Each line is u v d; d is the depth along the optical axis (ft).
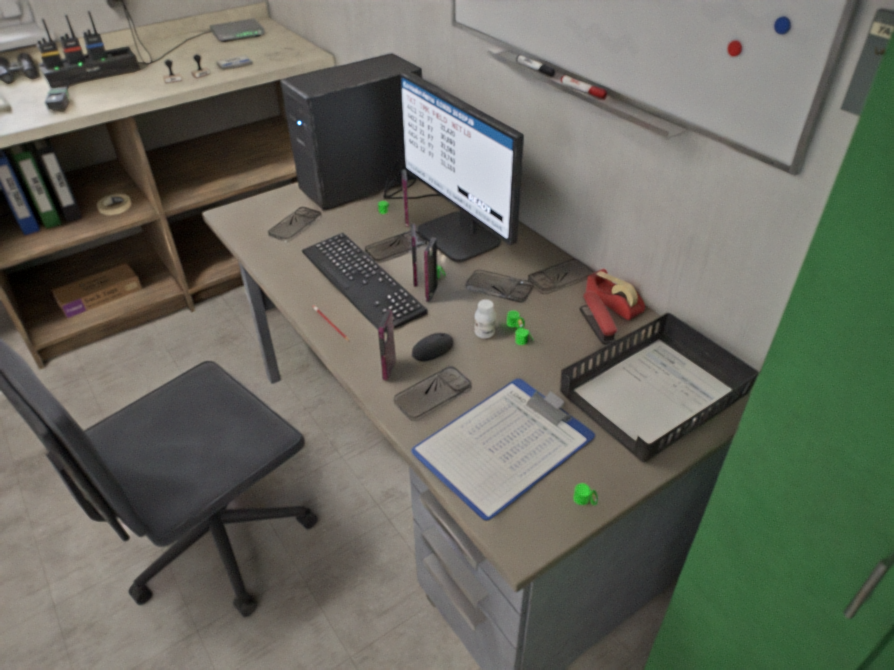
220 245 10.306
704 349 5.230
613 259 5.955
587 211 5.993
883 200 2.405
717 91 4.454
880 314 2.572
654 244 5.489
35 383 4.461
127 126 8.079
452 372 5.227
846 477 2.978
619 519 4.312
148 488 5.545
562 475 4.492
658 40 4.675
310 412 8.218
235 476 5.664
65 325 8.941
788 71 4.022
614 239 5.848
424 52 7.119
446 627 6.223
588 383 5.100
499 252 6.427
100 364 8.891
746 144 4.429
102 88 8.003
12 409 8.311
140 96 7.811
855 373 2.751
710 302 5.242
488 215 5.937
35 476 7.551
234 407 6.209
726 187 4.729
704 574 4.073
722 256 4.982
